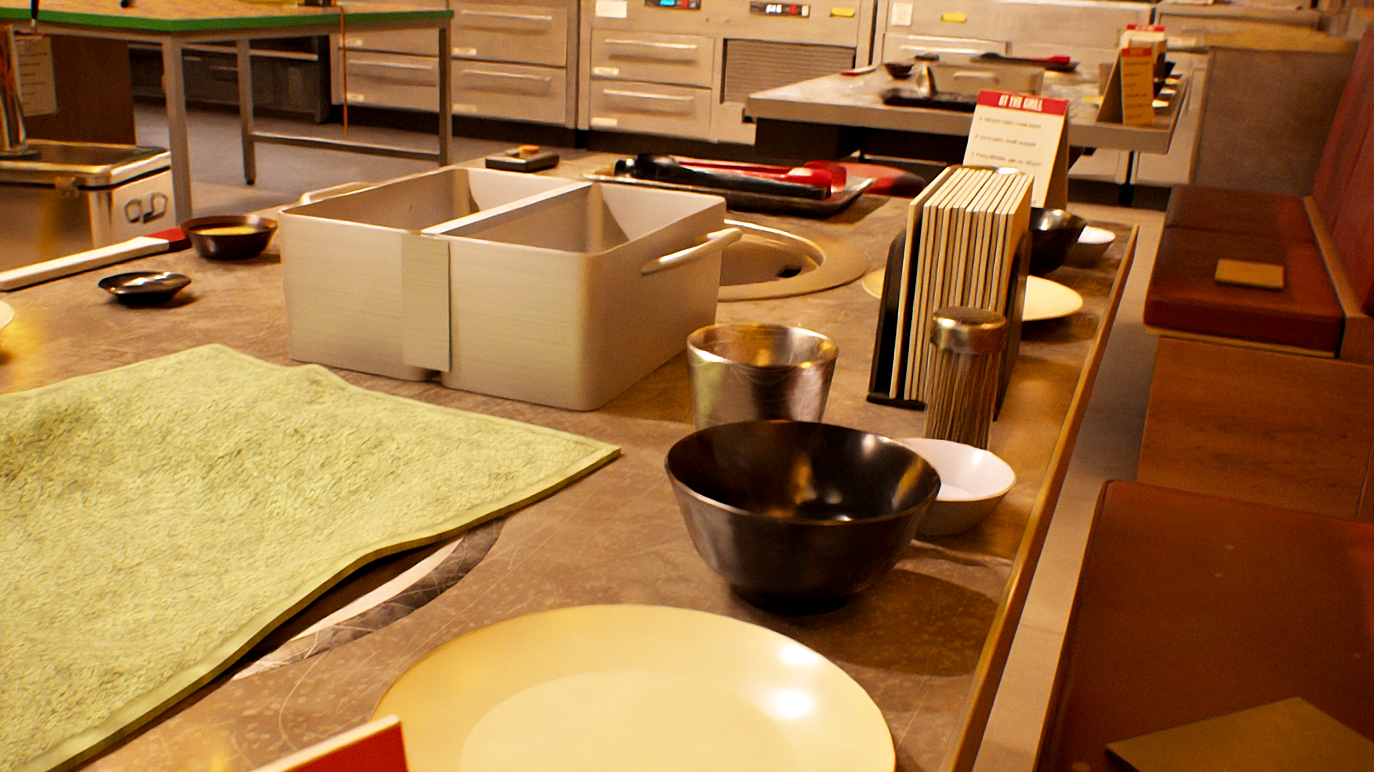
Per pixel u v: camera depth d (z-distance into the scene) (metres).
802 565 0.509
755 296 1.038
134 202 3.398
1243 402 2.411
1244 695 1.062
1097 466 2.802
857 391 0.829
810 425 0.602
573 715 0.450
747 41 6.347
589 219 0.968
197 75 7.550
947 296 0.774
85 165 3.290
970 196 0.795
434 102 7.055
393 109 7.230
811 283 1.089
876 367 0.809
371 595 0.539
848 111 2.534
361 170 5.967
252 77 7.414
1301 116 3.780
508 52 6.814
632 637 0.491
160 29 3.651
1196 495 1.477
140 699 0.450
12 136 3.302
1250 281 2.499
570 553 0.587
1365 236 2.417
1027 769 1.724
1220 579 1.264
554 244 0.923
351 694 0.469
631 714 0.452
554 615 0.495
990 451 0.737
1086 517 2.535
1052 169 1.335
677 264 0.792
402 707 0.434
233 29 3.881
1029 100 1.352
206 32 3.779
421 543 0.578
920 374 0.793
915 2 5.992
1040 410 0.810
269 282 1.021
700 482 0.578
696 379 0.640
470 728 0.438
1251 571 1.282
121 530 0.658
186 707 0.456
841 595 0.528
